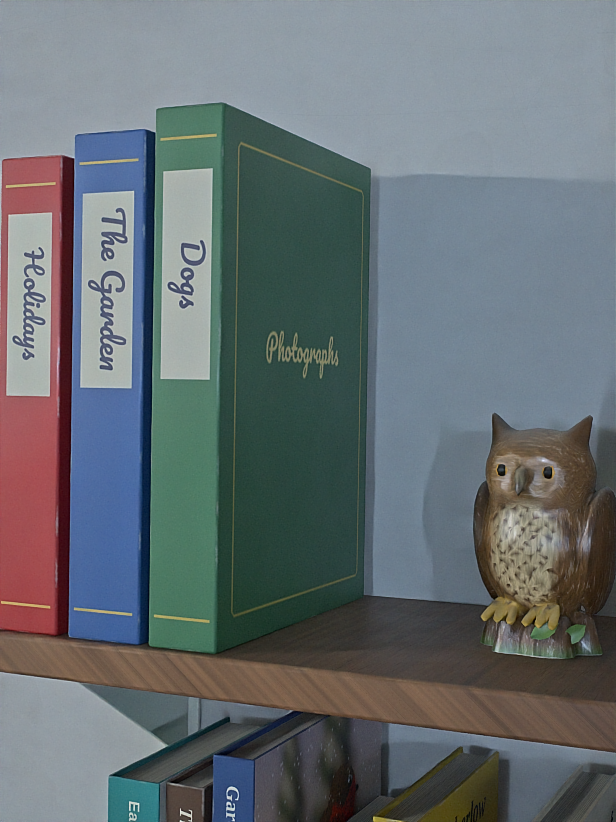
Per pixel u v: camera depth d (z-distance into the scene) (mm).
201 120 633
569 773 776
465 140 799
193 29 879
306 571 731
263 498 678
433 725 581
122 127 904
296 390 713
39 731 939
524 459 639
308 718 738
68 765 929
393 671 602
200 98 877
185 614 640
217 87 872
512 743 791
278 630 700
